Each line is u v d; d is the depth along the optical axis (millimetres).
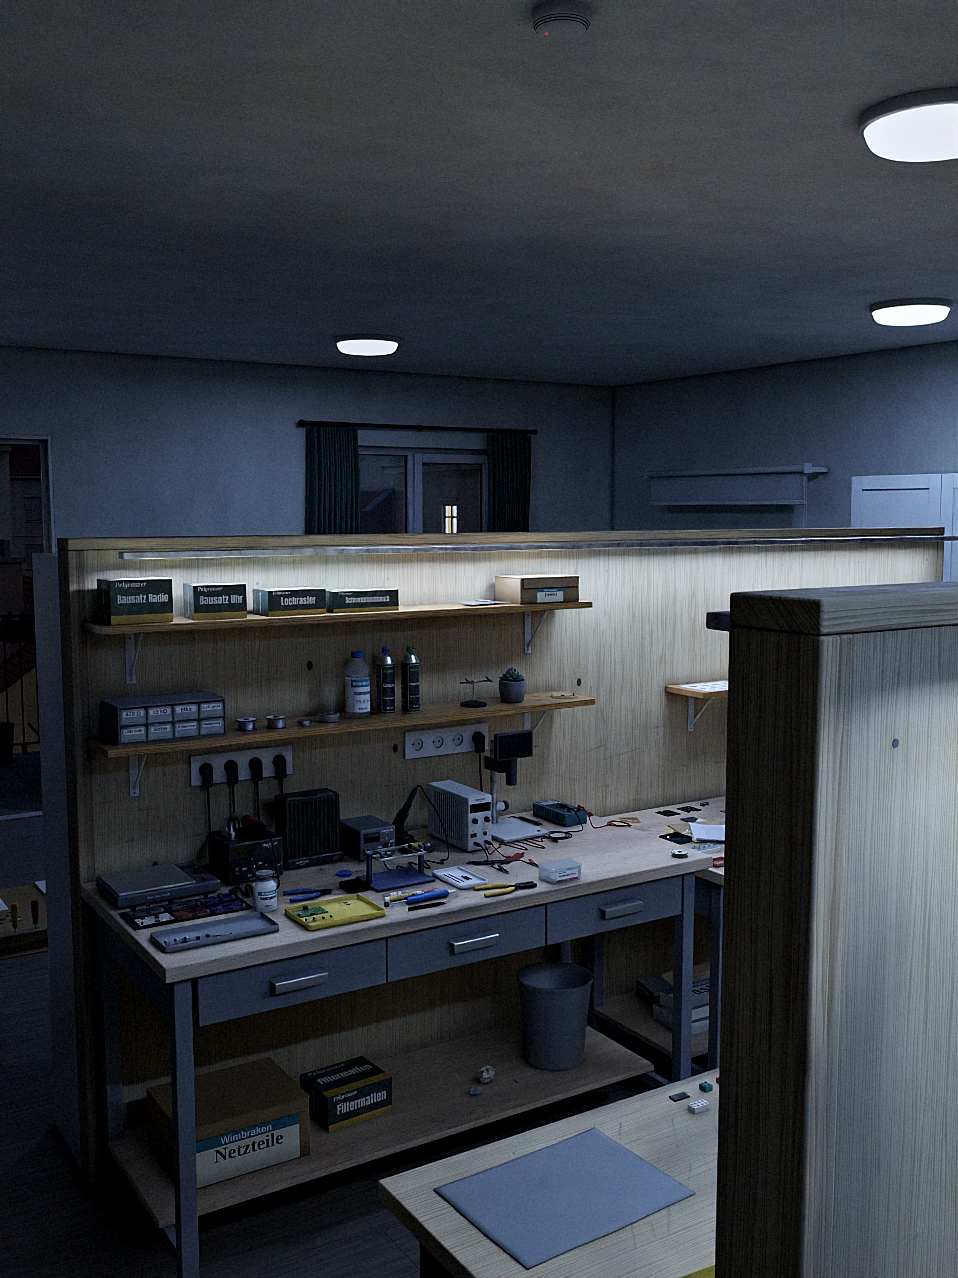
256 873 2914
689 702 4220
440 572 3639
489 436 8588
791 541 4222
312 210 3782
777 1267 1072
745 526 8155
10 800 7631
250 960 2659
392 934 2847
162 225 3980
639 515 9075
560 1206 1678
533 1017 3554
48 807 3441
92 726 3126
